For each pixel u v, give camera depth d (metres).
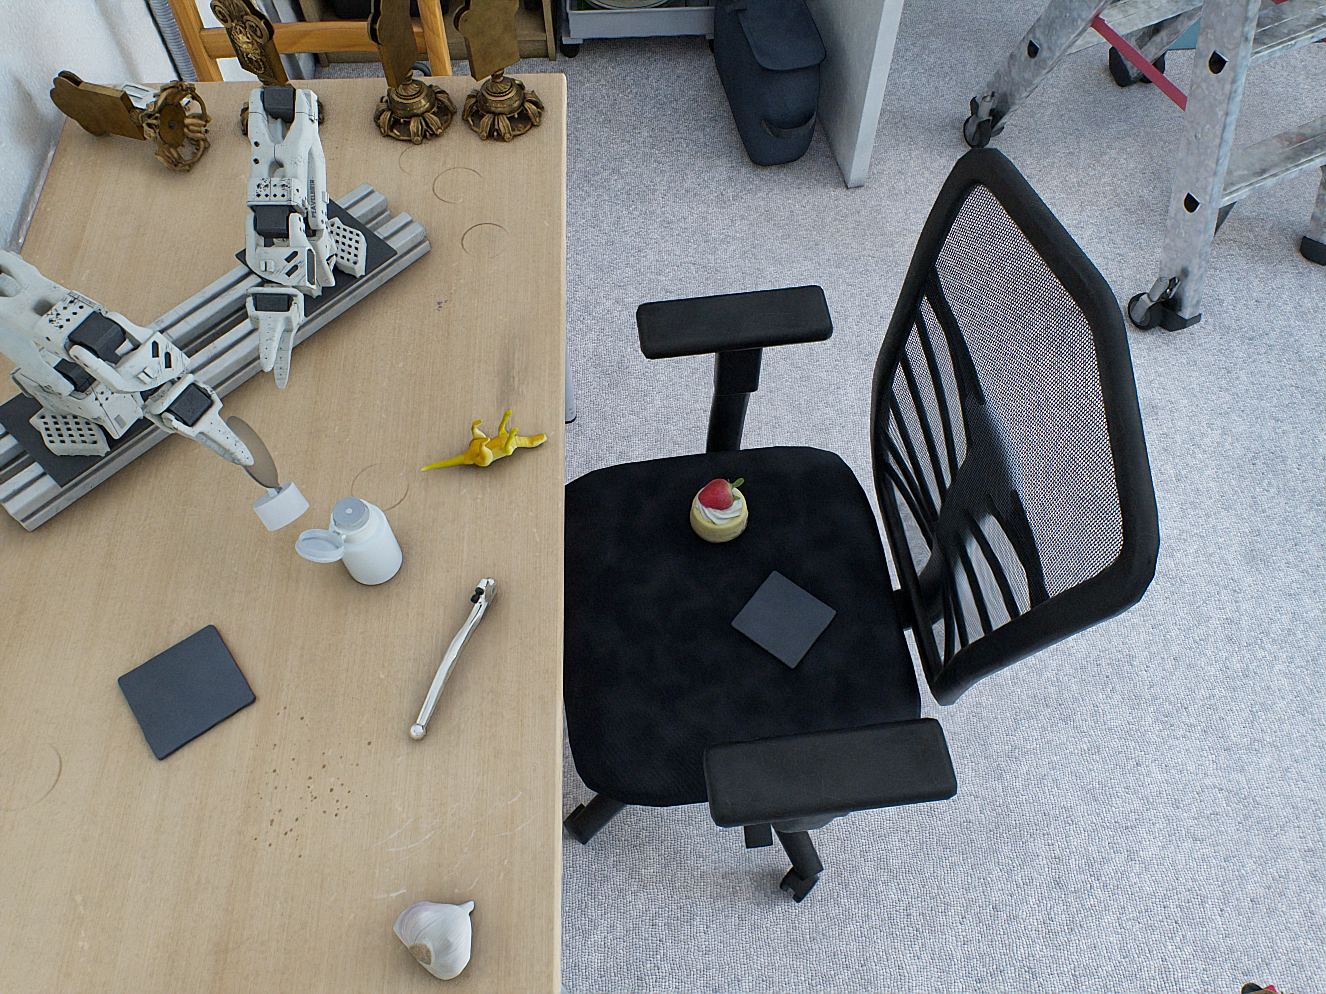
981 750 1.768
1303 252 2.302
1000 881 1.664
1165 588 1.915
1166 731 1.782
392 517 1.148
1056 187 2.424
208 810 0.991
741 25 2.260
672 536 1.450
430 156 1.429
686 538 1.449
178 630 1.083
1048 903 1.647
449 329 1.279
